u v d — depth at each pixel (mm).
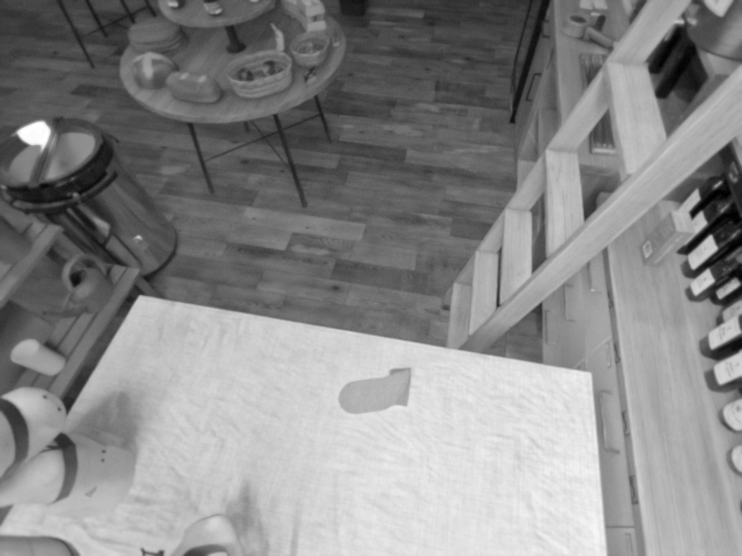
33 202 1590
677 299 1167
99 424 973
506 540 844
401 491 894
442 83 3118
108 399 1005
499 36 3493
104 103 2991
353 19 3658
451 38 3477
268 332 1102
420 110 2937
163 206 2438
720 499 893
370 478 908
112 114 2921
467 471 915
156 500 886
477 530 854
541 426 967
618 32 1782
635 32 860
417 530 854
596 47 1715
